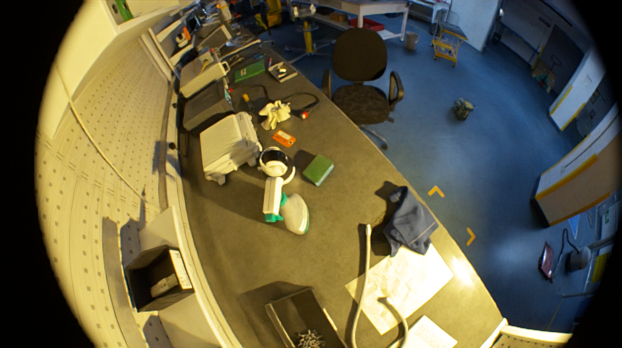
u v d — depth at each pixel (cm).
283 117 74.6
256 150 64.0
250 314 41.4
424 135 169.8
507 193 130.1
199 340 17.8
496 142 160.2
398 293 42.8
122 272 16.4
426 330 34.8
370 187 59.7
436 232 50.3
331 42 264.1
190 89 81.1
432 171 150.7
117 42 12.8
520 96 205.9
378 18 350.8
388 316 39.6
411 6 358.2
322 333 38.2
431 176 148.6
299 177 63.2
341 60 130.0
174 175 56.2
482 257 107.5
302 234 53.9
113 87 28.8
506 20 269.6
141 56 50.5
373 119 127.3
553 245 84.5
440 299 39.5
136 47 44.5
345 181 61.3
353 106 134.3
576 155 56.4
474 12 221.6
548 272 69.4
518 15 209.8
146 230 29.0
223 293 44.4
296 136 71.8
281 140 71.2
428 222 52.0
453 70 229.9
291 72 94.1
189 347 16.2
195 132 75.8
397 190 55.7
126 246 21.8
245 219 57.0
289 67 96.0
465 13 244.2
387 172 61.8
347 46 119.8
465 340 29.1
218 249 52.0
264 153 54.0
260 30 245.4
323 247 51.7
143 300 16.7
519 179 134.5
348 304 42.8
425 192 142.3
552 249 82.6
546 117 180.5
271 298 44.4
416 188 144.7
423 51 258.1
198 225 56.2
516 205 122.0
